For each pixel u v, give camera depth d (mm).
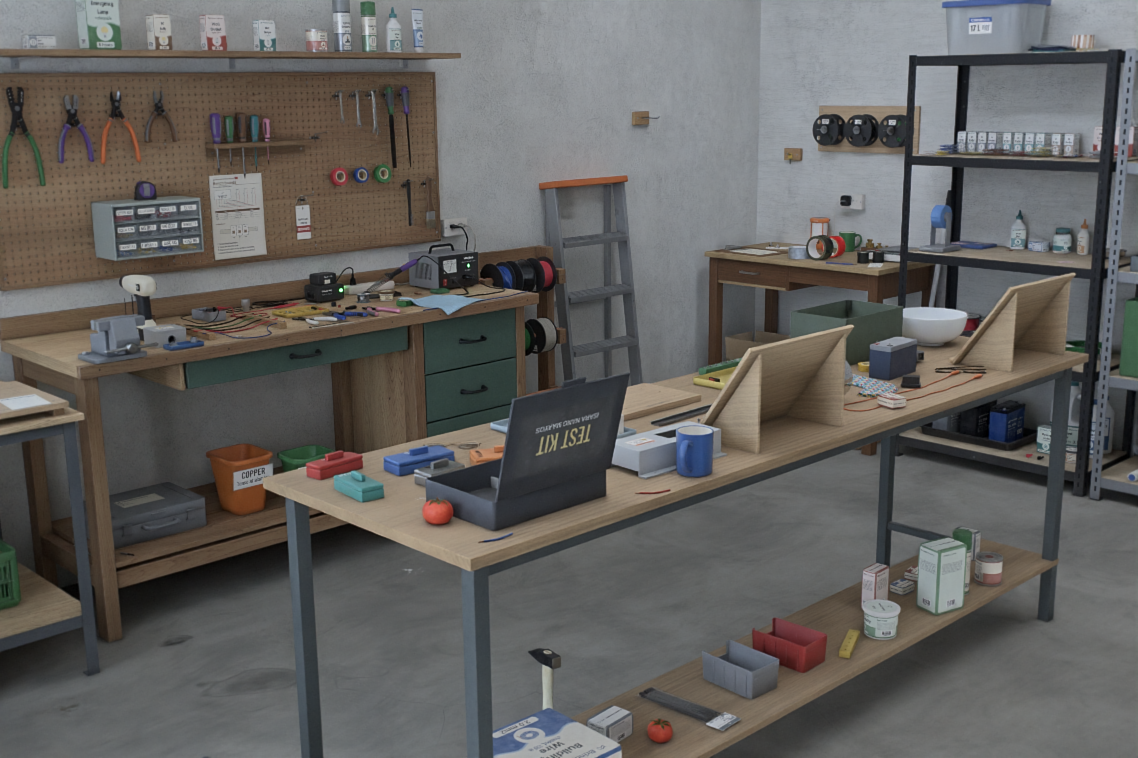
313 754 2862
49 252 4188
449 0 5167
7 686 3688
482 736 2386
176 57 4316
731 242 6631
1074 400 5506
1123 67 5269
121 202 4221
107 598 3943
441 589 4358
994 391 3491
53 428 3564
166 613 4188
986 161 5295
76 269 4259
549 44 5569
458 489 2584
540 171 5645
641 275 6197
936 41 5847
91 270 4294
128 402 4481
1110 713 3449
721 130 6442
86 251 4273
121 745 3347
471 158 5368
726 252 6269
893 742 3312
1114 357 5405
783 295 6700
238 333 4199
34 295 4199
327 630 4040
